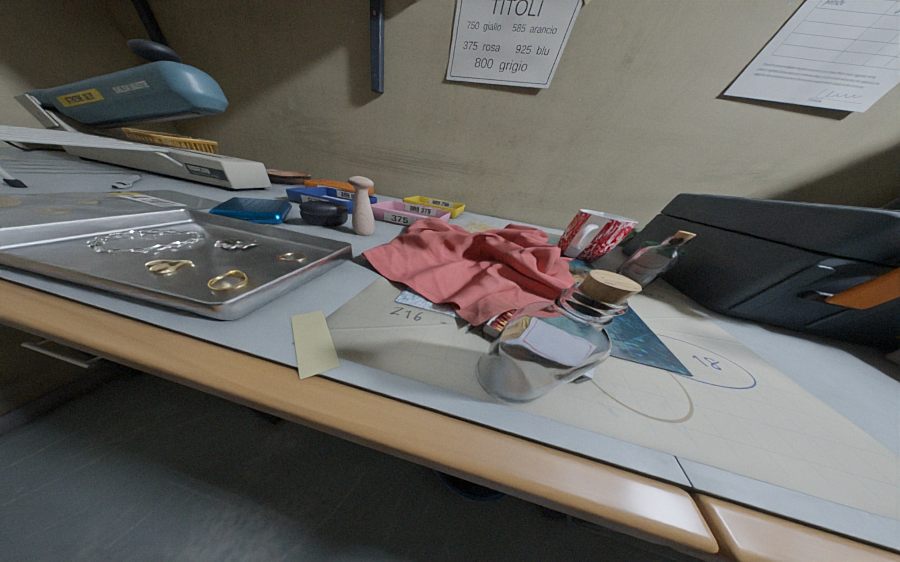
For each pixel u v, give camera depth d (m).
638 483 0.090
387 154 0.564
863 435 0.129
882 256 0.179
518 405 0.112
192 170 0.395
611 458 0.097
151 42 0.295
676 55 0.353
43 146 0.490
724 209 0.283
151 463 0.580
